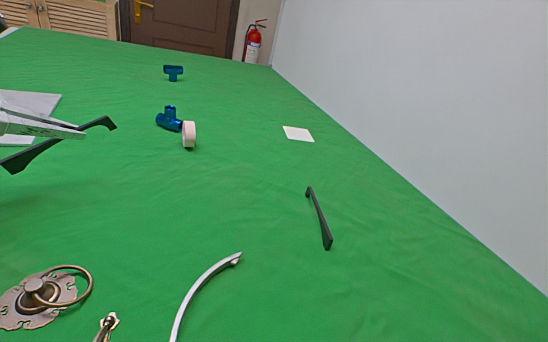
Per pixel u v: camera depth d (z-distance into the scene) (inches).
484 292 21.20
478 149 27.04
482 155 26.73
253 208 22.98
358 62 42.16
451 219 29.15
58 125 17.78
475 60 27.15
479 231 27.09
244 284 16.83
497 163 25.59
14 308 12.82
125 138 27.21
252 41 100.82
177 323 13.41
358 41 42.08
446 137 29.92
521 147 23.92
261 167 28.76
